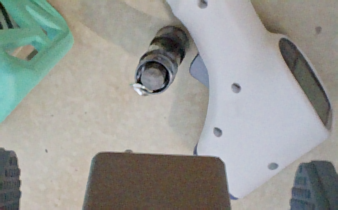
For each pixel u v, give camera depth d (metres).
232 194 0.411
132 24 0.421
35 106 0.448
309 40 0.406
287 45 0.389
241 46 0.379
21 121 0.453
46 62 0.371
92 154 0.452
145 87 0.369
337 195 0.231
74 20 0.426
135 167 0.182
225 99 0.391
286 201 0.440
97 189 0.172
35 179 0.464
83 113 0.444
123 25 0.422
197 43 0.388
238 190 0.408
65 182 0.461
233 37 0.378
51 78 0.440
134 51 0.426
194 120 0.433
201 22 0.379
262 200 0.442
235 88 0.392
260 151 0.392
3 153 0.253
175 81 0.427
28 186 0.467
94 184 0.174
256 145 0.391
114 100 0.438
